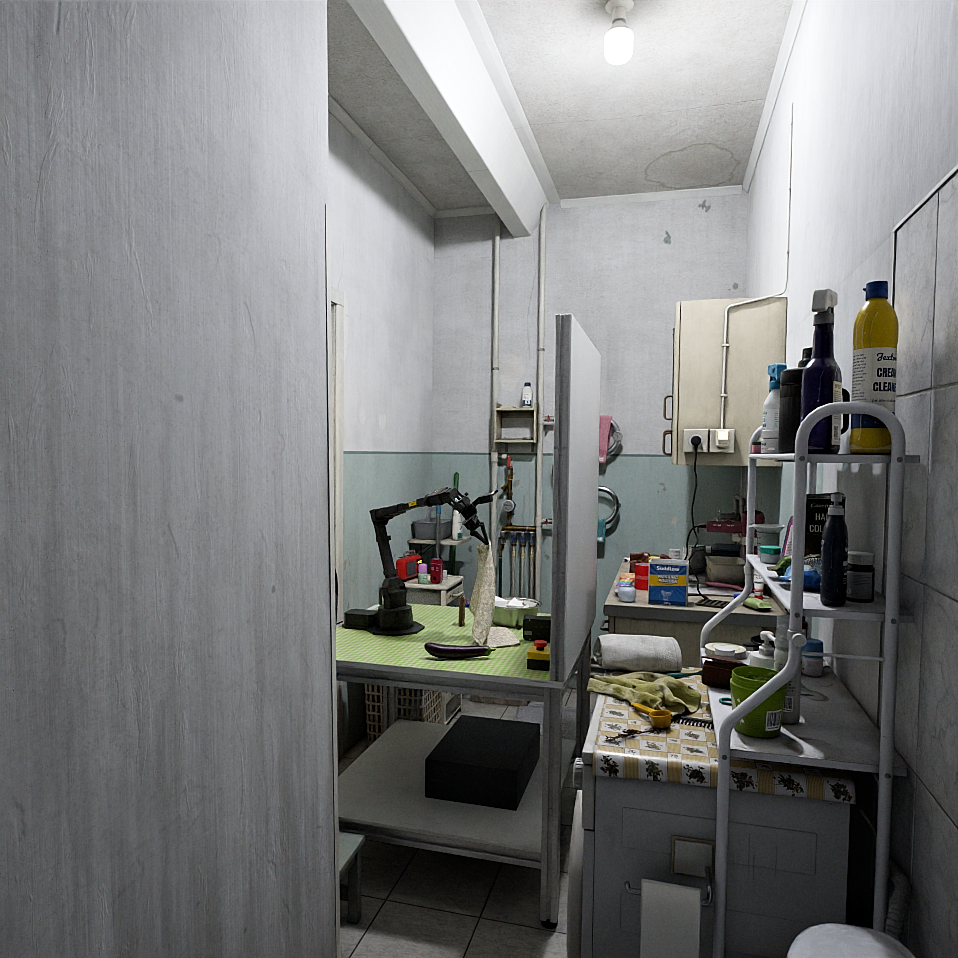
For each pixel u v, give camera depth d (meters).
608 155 3.492
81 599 1.048
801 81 2.309
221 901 1.378
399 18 2.113
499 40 2.526
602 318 4.105
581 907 1.396
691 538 4.022
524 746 2.489
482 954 1.971
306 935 1.706
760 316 2.520
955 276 1.003
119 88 1.113
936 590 1.053
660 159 3.531
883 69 1.403
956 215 1.004
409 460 4.025
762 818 1.229
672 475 4.036
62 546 1.015
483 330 4.294
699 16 2.372
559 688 2.036
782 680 1.158
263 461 1.521
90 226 1.060
